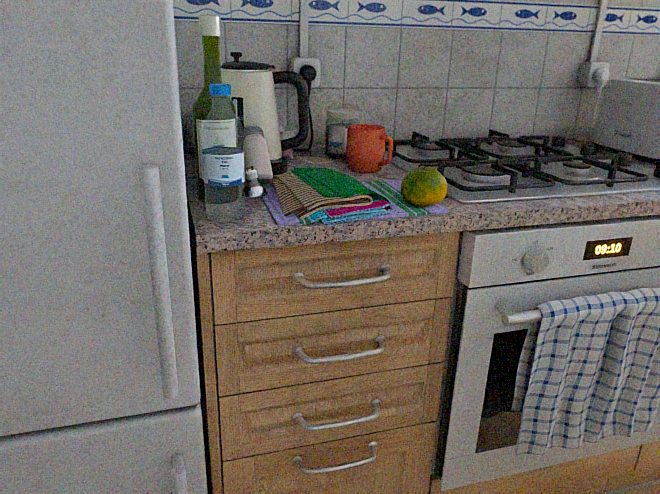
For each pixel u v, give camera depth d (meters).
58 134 0.681
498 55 1.511
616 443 1.290
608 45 1.601
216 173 0.833
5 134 0.664
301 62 1.319
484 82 1.528
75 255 0.740
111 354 0.807
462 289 1.054
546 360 1.029
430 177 0.927
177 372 0.850
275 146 1.138
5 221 0.699
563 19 1.529
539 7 1.495
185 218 0.769
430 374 1.096
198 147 0.922
